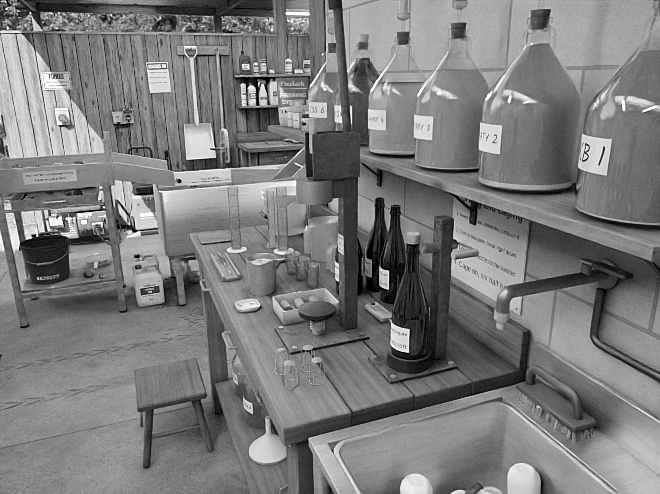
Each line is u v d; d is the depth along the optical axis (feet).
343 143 4.203
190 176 14.009
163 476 7.235
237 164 19.918
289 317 4.898
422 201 5.349
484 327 4.482
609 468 3.190
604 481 3.090
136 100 18.073
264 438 6.708
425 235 5.376
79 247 17.078
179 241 11.984
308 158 4.320
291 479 3.895
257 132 19.743
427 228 5.323
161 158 18.890
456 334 4.712
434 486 3.865
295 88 7.511
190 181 14.046
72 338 11.110
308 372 4.144
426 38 4.921
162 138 18.713
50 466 7.453
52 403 8.897
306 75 19.177
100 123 17.896
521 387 3.803
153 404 7.165
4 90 16.636
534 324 4.031
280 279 6.039
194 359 8.261
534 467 3.618
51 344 10.873
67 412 8.652
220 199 12.050
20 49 16.494
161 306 12.596
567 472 3.327
